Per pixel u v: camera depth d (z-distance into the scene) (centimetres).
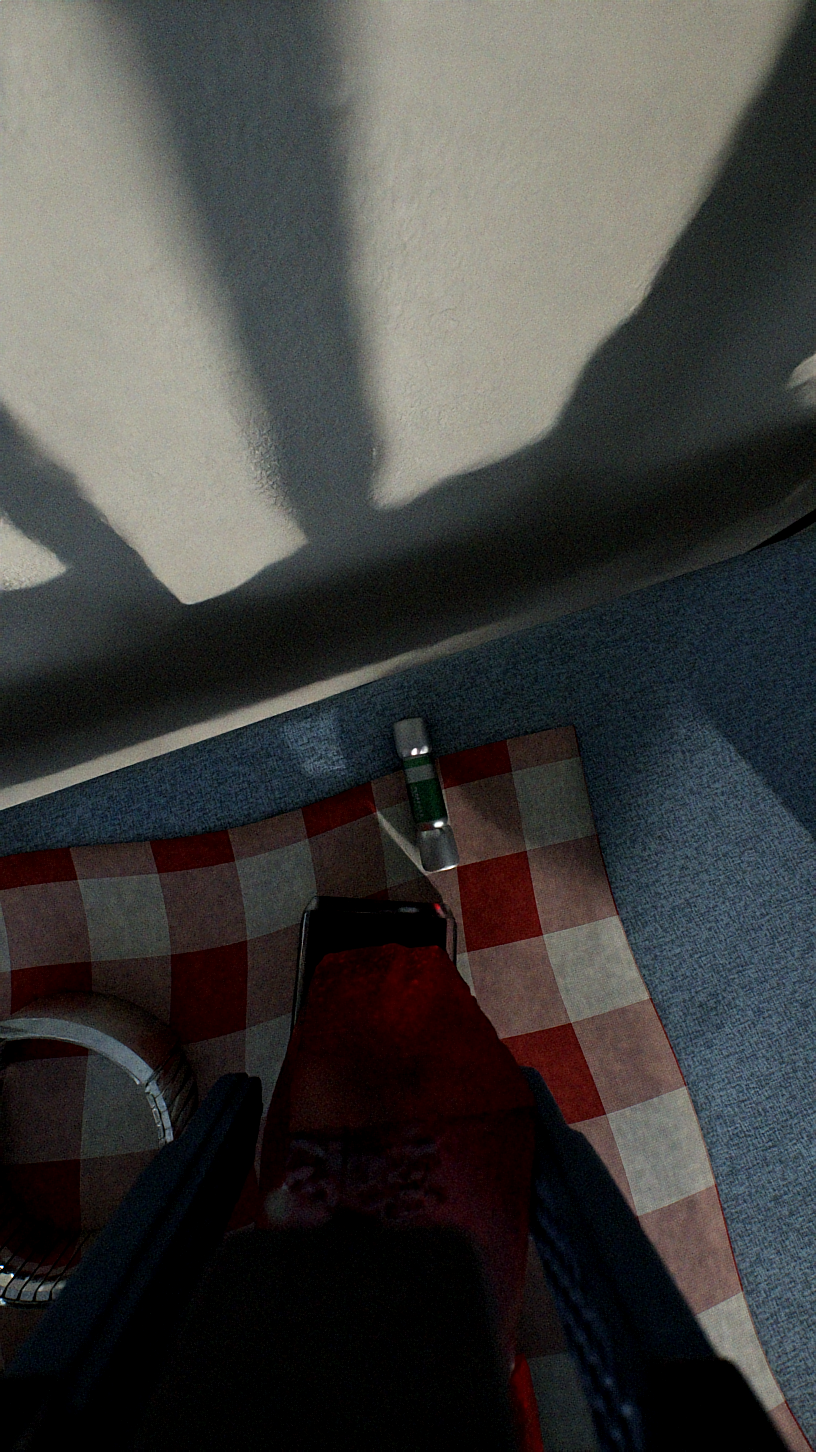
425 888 13.4
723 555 43.3
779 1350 11.2
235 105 6.1
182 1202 6.3
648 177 8.7
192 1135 7.5
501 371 12.0
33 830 13.9
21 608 14.6
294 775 14.3
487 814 13.8
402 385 11.4
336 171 7.0
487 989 12.8
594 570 33.0
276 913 13.2
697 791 14.1
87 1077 12.4
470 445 14.5
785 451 24.0
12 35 5.0
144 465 11.0
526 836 13.7
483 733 14.5
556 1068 12.4
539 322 11.0
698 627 15.3
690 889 13.5
